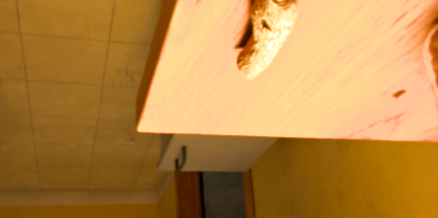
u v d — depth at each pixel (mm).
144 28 1623
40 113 2094
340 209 1060
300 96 287
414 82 285
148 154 2649
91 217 3059
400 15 222
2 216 2902
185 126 309
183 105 282
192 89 266
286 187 1326
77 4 1480
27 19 1521
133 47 1717
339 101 298
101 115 2169
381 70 268
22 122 2154
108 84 1931
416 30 235
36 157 2529
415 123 344
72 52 1707
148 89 266
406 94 299
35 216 2959
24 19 1519
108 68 1824
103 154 2584
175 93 268
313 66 257
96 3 1485
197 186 2654
